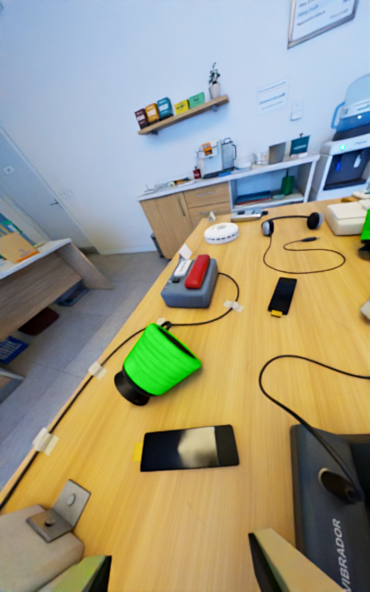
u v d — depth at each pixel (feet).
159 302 1.118
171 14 3.402
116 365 0.812
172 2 3.299
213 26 3.385
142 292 5.900
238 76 3.782
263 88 3.815
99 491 0.489
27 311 4.904
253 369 0.652
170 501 0.444
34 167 6.825
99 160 5.961
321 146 4.110
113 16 3.595
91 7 3.578
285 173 4.843
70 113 5.115
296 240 1.329
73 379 3.776
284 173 4.849
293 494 0.387
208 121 4.472
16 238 3.963
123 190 6.606
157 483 0.475
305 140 3.842
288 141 4.377
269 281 1.027
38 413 3.348
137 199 5.116
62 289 5.776
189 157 5.204
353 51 3.212
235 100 4.067
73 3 3.597
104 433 0.601
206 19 3.346
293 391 0.568
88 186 6.863
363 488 0.317
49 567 0.344
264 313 0.848
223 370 0.676
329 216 1.380
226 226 1.613
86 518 0.455
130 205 7.045
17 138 6.102
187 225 5.470
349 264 0.980
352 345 0.637
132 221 7.659
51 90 4.810
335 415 0.498
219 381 0.647
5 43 4.320
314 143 4.285
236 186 5.421
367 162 3.806
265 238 1.477
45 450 0.601
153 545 0.398
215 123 4.468
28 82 4.803
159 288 1.249
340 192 4.074
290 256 1.179
